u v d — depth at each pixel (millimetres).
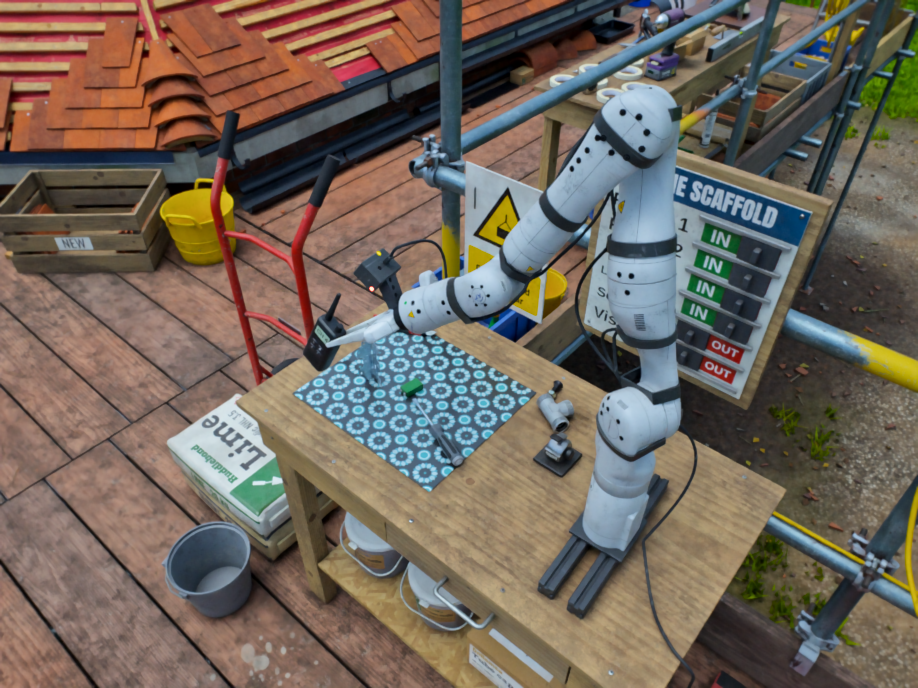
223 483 2034
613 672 1086
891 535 1399
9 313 2998
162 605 2014
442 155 1652
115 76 3325
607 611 1162
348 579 1836
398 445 1422
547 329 2681
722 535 1272
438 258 3326
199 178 3439
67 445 2452
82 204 3439
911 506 1336
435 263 3295
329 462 1391
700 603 1174
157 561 2118
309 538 1796
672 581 1203
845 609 1583
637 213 925
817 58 4848
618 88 2832
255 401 1514
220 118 3420
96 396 2631
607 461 1084
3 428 2509
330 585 1985
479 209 1606
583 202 907
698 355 1379
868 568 1413
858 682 1644
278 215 3605
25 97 3376
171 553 1936
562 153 4154
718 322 1308
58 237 3092
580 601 1148
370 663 1893
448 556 1236
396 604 1785
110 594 2037
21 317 2974
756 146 3820
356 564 1869
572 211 921
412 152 4144
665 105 838
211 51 3480
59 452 2429
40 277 3188
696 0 6009
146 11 3392
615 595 1183
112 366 2753
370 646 1928
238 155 3554
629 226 930
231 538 2025
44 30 3379
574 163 889
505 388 1546
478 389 1543
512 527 1282
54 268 3200
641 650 1113
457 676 1652
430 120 4456
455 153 1673
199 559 2038
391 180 3889
